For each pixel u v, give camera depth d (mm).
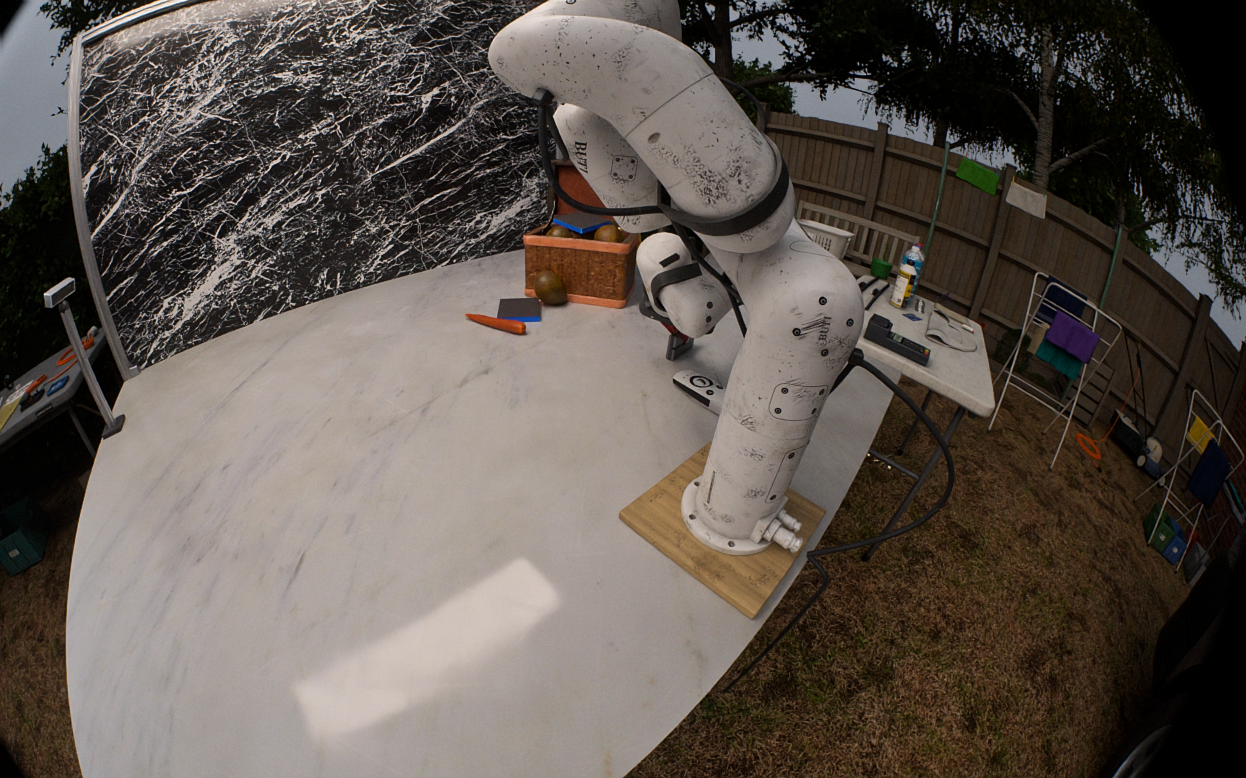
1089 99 1139
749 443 356
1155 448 1049
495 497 493
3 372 580
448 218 1231
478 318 902
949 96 3339
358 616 339
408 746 240
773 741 727
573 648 337
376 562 397
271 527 411
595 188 414
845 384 752
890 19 3547
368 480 499
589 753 252
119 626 222
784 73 5292
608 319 954
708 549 419
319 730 231
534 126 1268
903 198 3114
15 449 697
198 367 725
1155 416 1203
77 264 896
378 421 605
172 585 301
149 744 133
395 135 981
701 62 216
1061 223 1827
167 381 668
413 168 1071
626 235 1064
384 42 804
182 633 259
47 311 802
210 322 831
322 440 557
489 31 976
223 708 212
